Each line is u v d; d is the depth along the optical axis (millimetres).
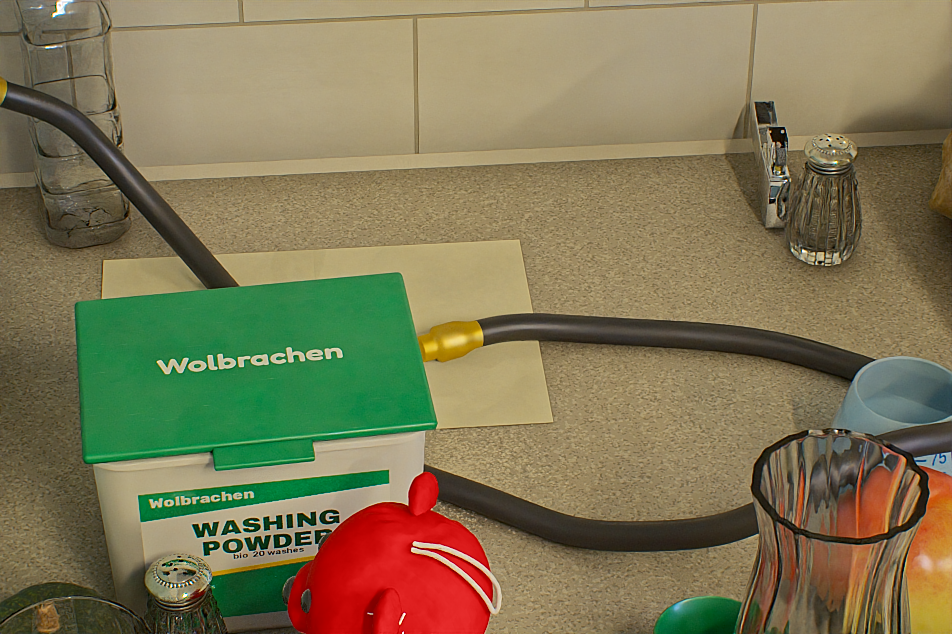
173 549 1111
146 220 1433
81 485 1241
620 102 1472
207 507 1098
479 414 1287
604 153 1488
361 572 976
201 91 1441
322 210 1442
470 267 1394
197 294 1162
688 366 1322
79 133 1345
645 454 1262
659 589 1181
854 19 1452
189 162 1469
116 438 1076
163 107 1445
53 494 1236
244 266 1394
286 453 1071
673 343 1327
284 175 1472
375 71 1444
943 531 1110
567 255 1405
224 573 1125
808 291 1378
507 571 1191
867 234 1423
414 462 1106
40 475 1248
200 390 1103
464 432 1276
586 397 1300
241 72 1436
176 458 1075
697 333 1324
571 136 1483
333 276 1387
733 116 1485
